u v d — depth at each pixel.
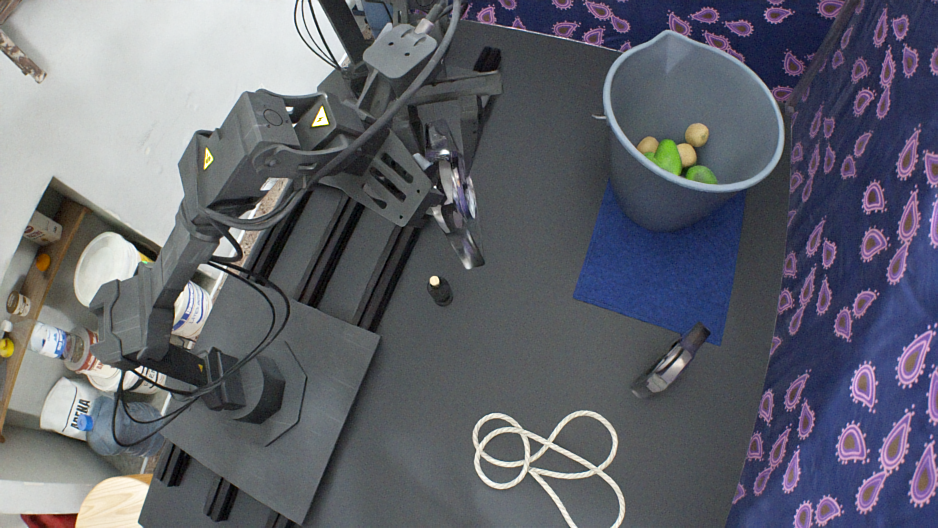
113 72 1.111
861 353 0.470
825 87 0.750
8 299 1.215
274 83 1.846
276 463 0.774
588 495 0.732
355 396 0.803
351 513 0.771
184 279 0.375
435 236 0.942
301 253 0.971
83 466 1.441
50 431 1.520
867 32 0.568
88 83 1.041
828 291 0.608
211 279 1.884
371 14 2.045
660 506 0.705
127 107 1.208
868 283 0.496
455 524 0.744
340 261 0.951
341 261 0.951
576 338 0.832
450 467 0.781
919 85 0.410
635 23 0.957
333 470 0.803
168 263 0.368
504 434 0.790
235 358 0.761
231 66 1.578
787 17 0.743
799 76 0.856
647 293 0.838
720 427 0.735
